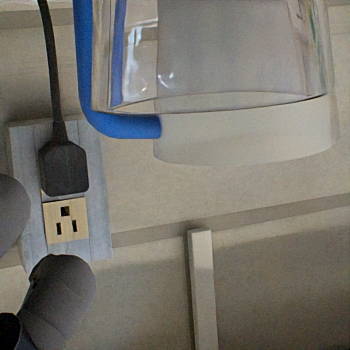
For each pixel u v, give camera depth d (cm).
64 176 48.0
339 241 67.0
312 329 67.5
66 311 12.2
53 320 12.0
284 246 64.7
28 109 53.9
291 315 66.3
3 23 52.3
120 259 58.8
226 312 63.6
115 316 59.5
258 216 63.3
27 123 50.5
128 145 57.4
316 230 65.8
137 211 58.7
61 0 51.5
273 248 64.3
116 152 57.2
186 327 62.3
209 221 61.5
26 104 53.8
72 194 51.1
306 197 64.8
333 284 67.5
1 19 52.2
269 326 65.5
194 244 59.3
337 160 65.4
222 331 63.7
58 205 50.7
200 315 60.7
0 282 55.3
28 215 12.3
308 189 64.7
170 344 61.9
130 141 57.4
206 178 60.6
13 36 52.6
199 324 60.8
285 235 64.6
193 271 59.9
